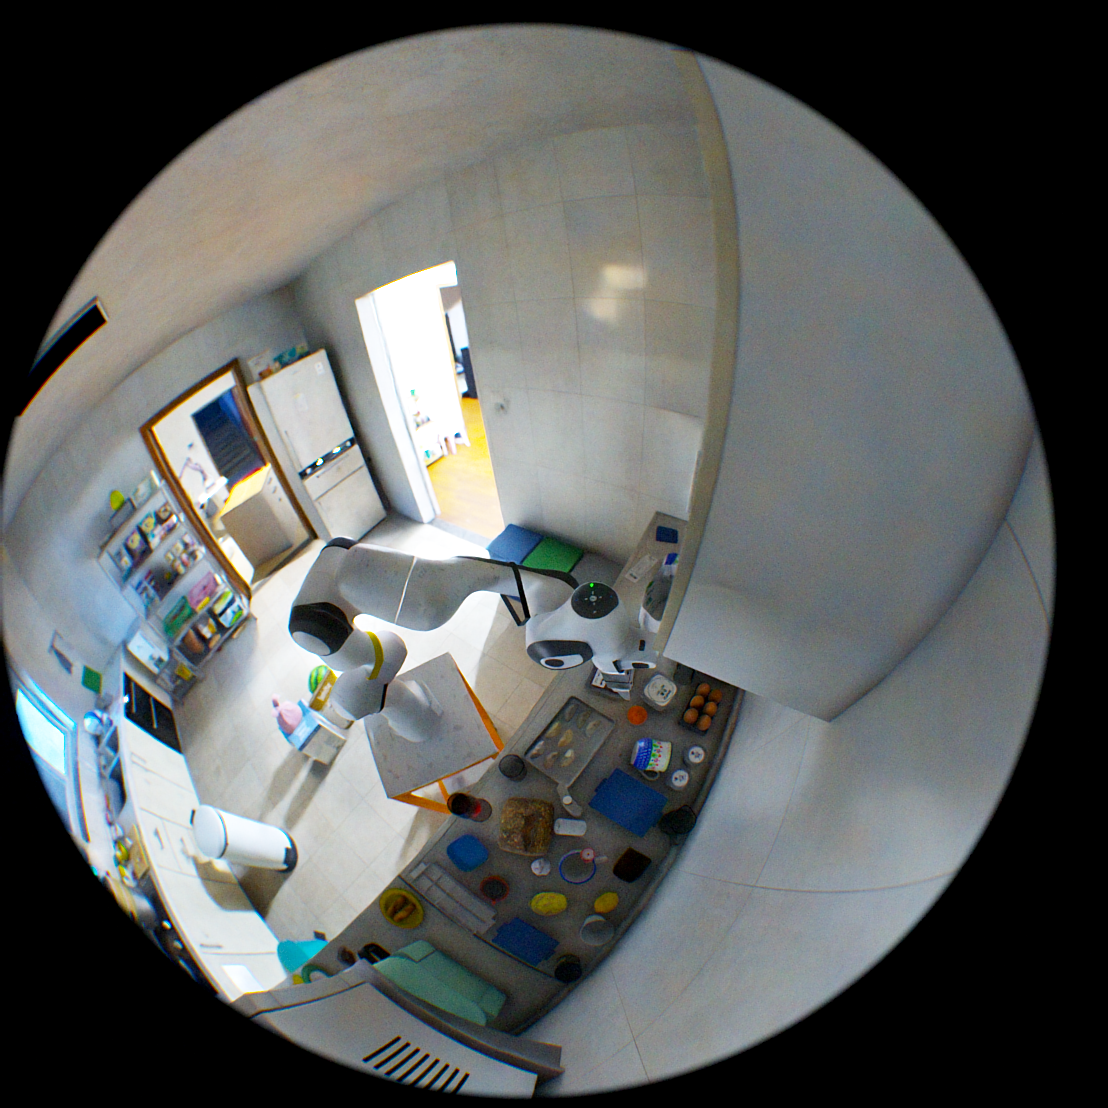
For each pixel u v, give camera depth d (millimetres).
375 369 2101
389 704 769
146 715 1206
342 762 1620
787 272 111
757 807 387
